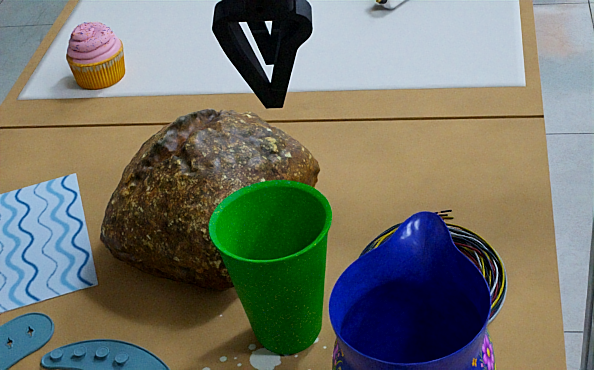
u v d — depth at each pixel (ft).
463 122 3.006
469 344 1.779
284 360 2.344
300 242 2.362
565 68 7.987
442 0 3.616
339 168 2.903
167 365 2.377
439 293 2.059
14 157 3.160
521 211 2.655
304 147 2.739
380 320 2.121
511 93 3.096
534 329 2.321
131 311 2.539
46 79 3.524
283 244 2.381
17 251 2.779
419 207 2.720
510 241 2.568
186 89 3.350
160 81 3.412
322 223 2.251
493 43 3.339
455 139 2.944
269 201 2.327
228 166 2.530
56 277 2.672
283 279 2.151
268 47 2.043
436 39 3.405
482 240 2.567
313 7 3.693
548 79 7.893
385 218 2.702
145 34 3.692
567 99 7.645
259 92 1.891
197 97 3.303
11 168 3.114
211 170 2.513
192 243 2.458
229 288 2.538
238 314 2.483
